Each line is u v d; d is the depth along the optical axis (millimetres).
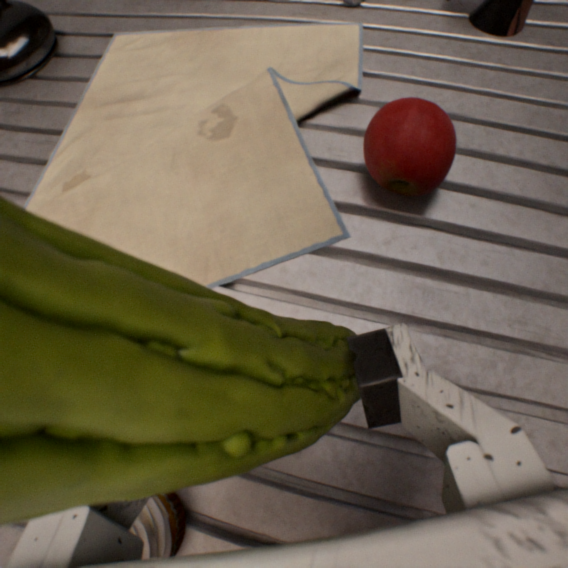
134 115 336
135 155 296
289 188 286
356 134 312
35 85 376
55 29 415
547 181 270
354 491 207
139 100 344
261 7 386
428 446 73
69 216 272
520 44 331
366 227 269
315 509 205
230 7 392
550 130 288
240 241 273
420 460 209
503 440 53
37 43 366
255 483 213
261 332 59
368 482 208
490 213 264
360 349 79
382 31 352
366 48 346
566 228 254
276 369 58
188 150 298
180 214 287
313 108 302
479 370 225
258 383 51
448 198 272
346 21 363
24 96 371
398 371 71
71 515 61
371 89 321
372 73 331
